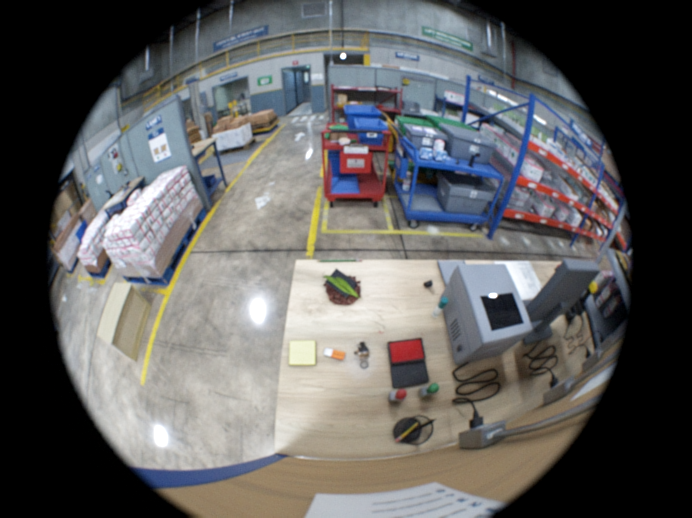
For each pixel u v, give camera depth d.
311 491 0.165
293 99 7.584
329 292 0.751
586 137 0.777
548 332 0.575
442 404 0.502
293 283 0.800
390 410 0.509
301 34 6.093
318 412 0.510
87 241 1.485
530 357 0.537
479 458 0.192
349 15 5.057
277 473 0.234
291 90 7.037
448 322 0.653
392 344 0.630
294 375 0.582
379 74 2.980
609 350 0.206
